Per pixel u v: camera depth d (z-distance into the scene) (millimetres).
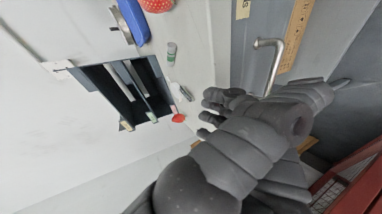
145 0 97
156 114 459
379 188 249
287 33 396
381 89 448
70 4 399
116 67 264
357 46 444
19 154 583
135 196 738
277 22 141
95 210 699
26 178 665
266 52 162
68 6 400
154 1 97
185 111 325
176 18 126
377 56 420
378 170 279
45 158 650
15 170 616
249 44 141
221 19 94
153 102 577
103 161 841
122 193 765
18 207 746
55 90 507
